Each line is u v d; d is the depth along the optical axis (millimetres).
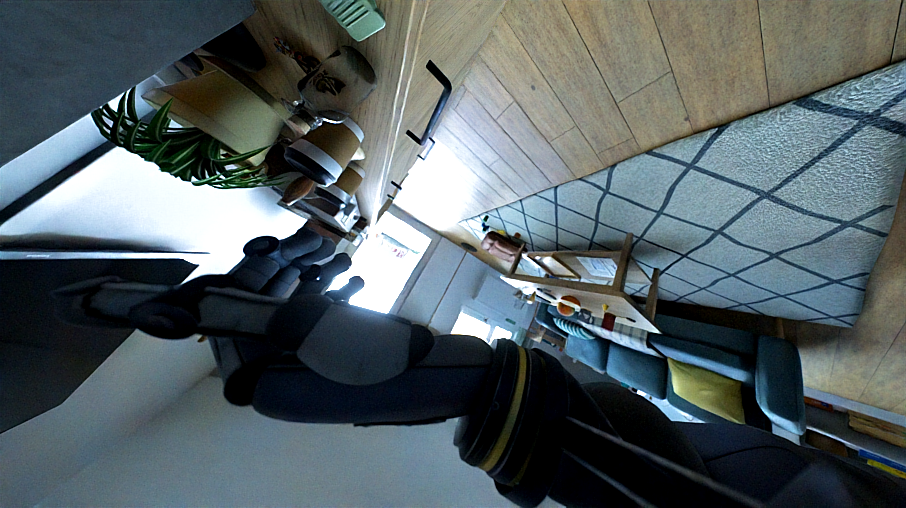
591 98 666
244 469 1345
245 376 72
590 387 116
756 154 601
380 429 2202
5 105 118
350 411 75
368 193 630
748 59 464
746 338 1293
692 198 810
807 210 672
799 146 546
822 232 712
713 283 1236
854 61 410
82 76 134
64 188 388
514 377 92
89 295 61
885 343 1067
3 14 106
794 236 767
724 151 628
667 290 1561
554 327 2665
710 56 484
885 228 623
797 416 1039
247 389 71
